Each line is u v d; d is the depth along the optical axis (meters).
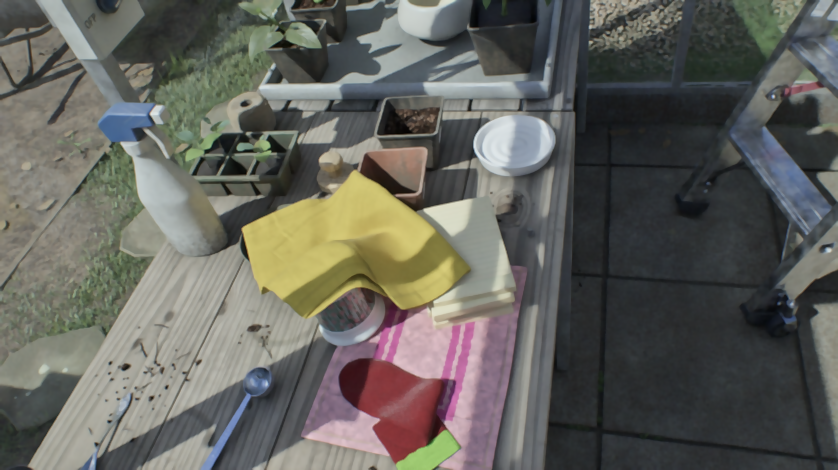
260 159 0.923
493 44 1.021
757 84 1.523
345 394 0.724
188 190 0.842
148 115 0.745
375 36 1.230
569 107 1.005
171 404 0.766
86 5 0.734
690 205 1.796
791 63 1.479
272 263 0.857
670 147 2.029
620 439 1.443
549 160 0.933
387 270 0.750
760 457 1.364
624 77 2.037
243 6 1.035
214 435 0.728
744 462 1.363
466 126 1.018
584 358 1.590
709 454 1.387
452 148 0.988
